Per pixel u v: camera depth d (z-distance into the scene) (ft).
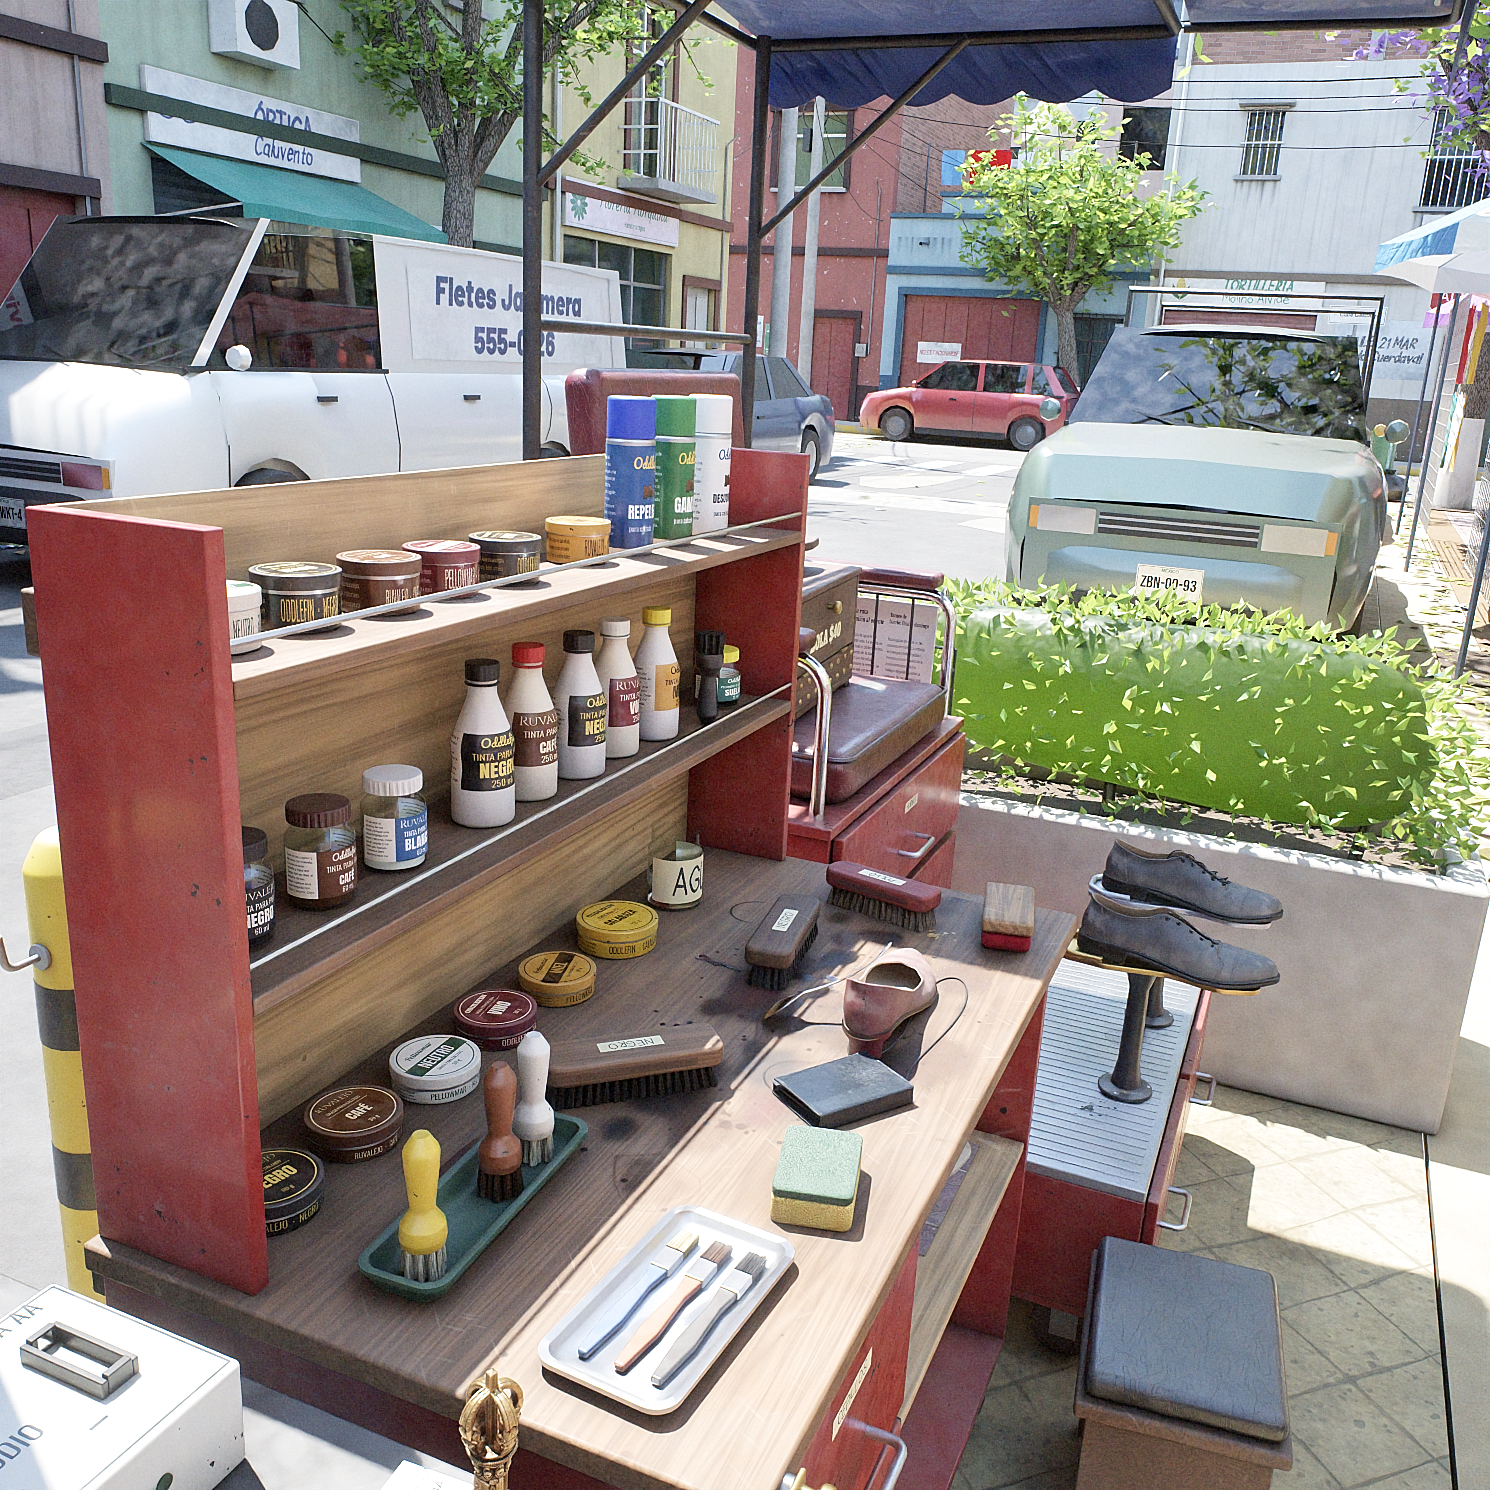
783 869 5.853
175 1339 2.557
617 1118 3.901
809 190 8.111
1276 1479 5.921
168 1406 2.399
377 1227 3.370
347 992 4.003
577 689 4.455
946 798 8.210
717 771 5.955
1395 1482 5.939
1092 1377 5.066
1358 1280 7.266
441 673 4.183
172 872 2.871
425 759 4.178
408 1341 2.994
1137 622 9.276
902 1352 3.721
